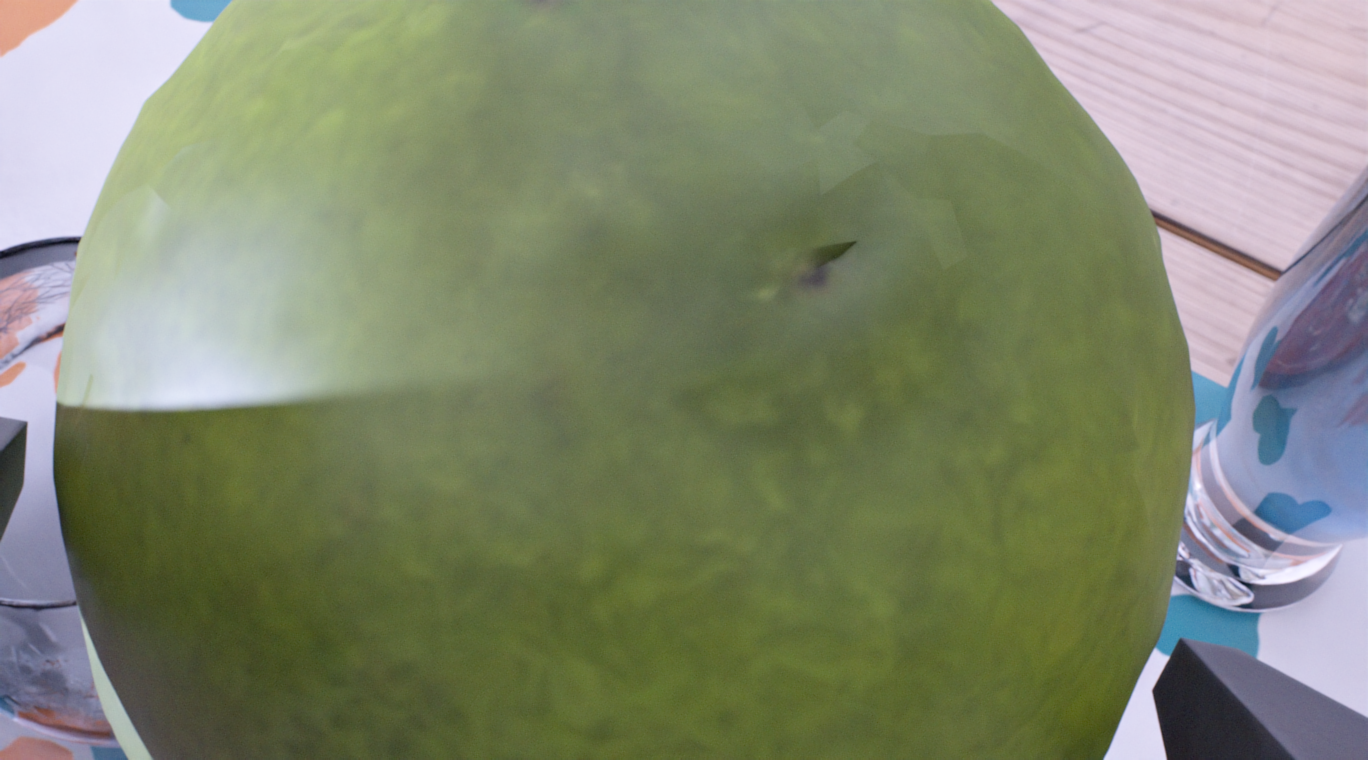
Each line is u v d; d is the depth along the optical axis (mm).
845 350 86
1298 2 462
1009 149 95
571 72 88
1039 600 92
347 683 87
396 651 86
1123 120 450
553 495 83
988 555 90
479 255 85
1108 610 97
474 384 84
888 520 87
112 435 96
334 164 88
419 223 86
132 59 445
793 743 88
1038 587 92
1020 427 91
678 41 90
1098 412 95
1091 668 98
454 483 84
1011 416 91
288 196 88
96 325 98
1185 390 105
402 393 85
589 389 84
